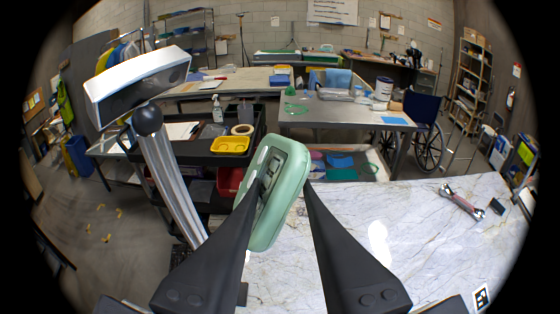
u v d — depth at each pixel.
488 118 2.191
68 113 1.524
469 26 2.097
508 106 1.502
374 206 0.567
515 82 1.231
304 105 1.290
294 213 0.562
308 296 0.365
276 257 0.451
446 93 3.654
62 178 1.809
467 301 0.216
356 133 1.825
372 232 0.493
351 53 3.099
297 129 2.801
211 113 1.219
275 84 1.630
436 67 3.357
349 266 0.057
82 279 0.782
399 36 3.142
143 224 1.485
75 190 1.673
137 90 0.113
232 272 0.061
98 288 0.807
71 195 1.583
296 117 1.149
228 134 1.067
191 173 1.270
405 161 2.186
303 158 0.131
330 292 0.056
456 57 2.980
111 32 2.827
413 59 2.452
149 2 2.798
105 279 0.918
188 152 0.938
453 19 2.548
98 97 0.082
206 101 3.767
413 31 3.018
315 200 0.113
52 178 1.754
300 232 0.510
